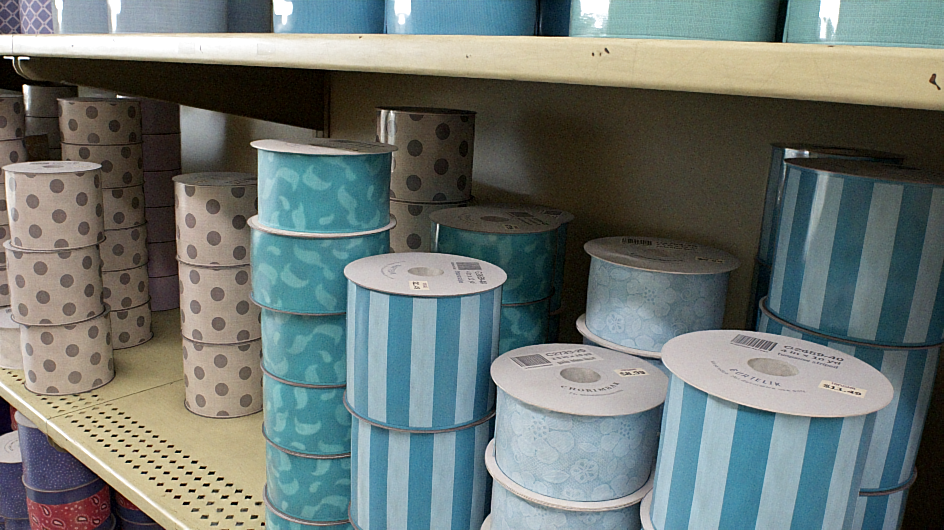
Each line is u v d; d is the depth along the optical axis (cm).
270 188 60.5
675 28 38.2
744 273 82.1
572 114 92.5
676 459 41.0
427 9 48.3
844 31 33.1
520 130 97.7
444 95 104.8
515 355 54.7
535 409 47.7
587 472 47.4
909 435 48.3
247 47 56.1
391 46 46.9
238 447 91.9
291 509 66.9
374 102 113.6
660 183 86.7
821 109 74.4
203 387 98.3
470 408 55.4
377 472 56.4
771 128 77.8
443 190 87.1
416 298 51.8
